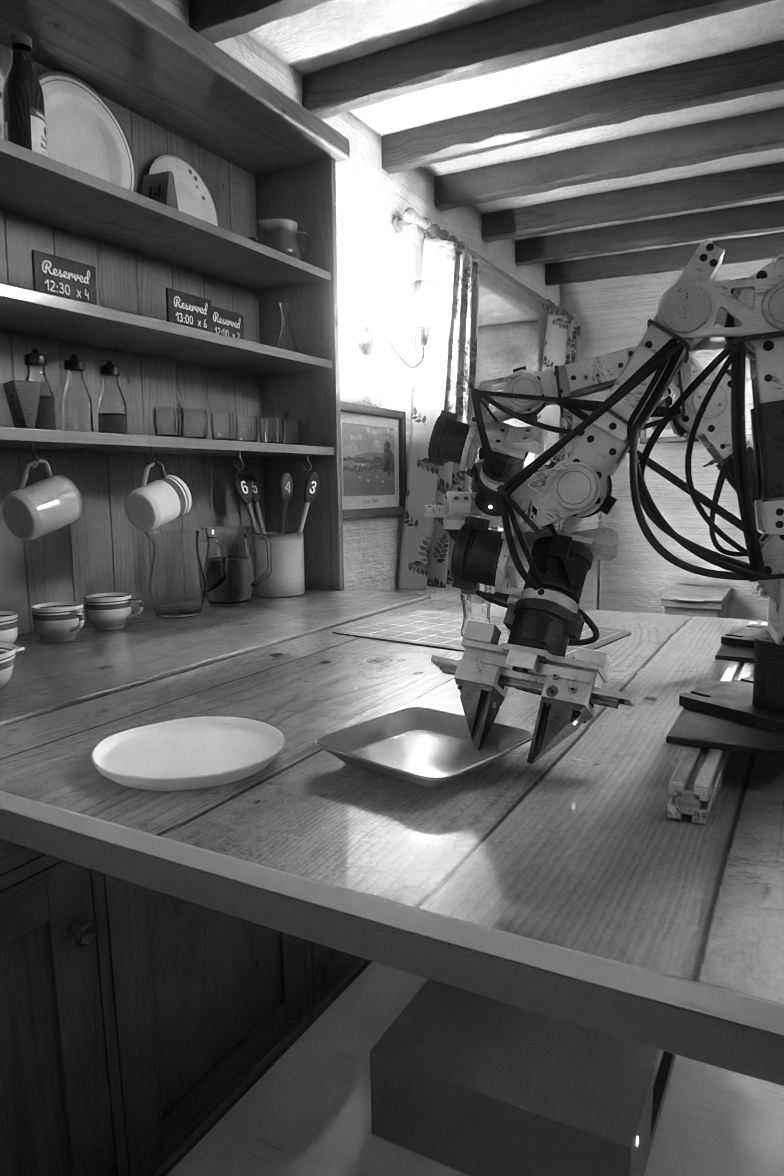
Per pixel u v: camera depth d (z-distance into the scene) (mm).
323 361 1887
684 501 4138
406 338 2763
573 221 3121
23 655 1261
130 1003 1137
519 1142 1002
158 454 1726
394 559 2768
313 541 2013
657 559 4238
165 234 1520
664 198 2951
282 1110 1166
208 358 1733
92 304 1282
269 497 2062
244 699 963
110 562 1623
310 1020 1593
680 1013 420
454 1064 1073
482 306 3677
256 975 1420
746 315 675
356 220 2433
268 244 1812
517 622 766
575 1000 449
